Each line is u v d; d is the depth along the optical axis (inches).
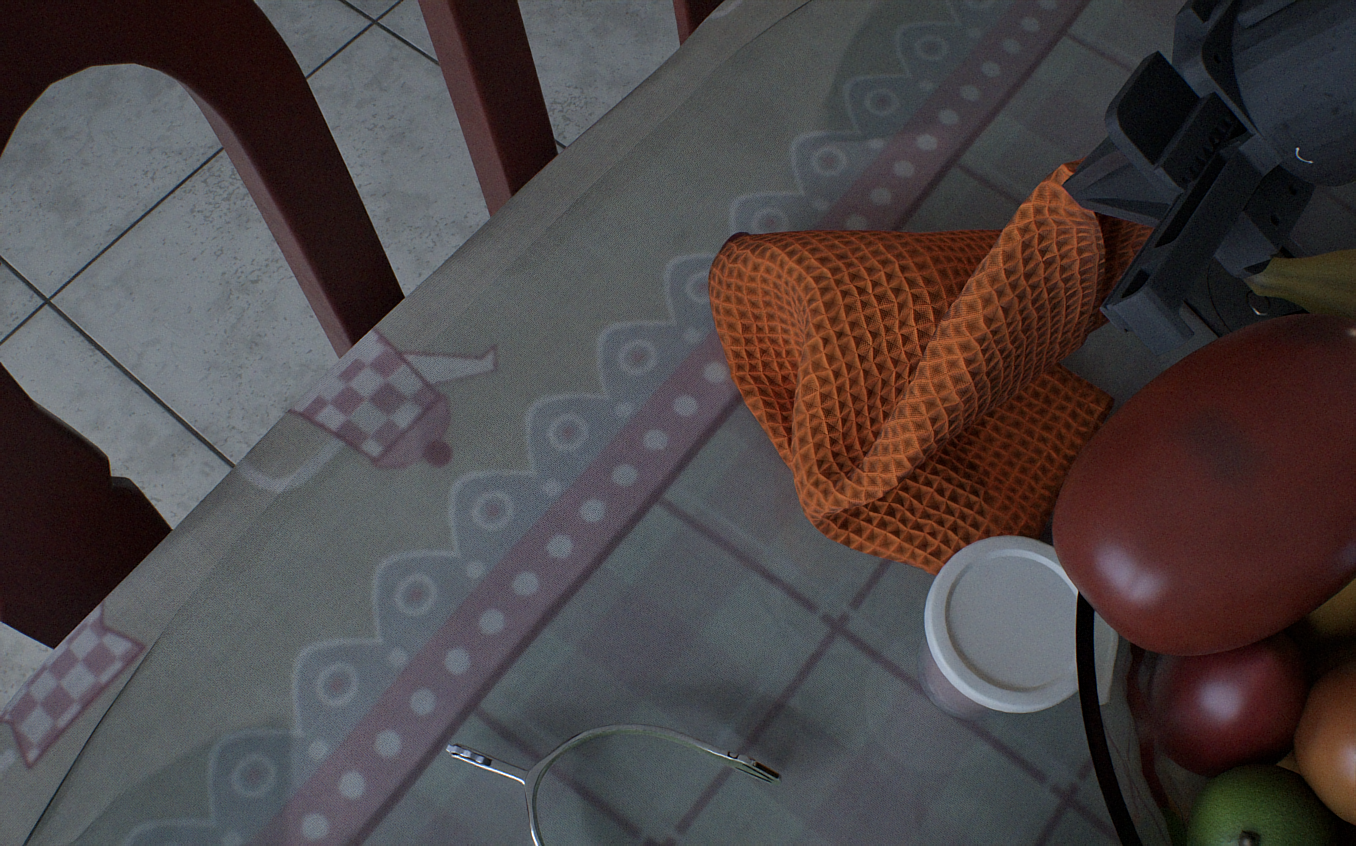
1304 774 13.99
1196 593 13.22
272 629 20.09
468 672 19.95
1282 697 14.35
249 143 18.98
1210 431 13.43
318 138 20.07
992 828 19.14
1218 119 11.79
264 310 56.71
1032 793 19.39
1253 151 11.48
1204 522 13.16
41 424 18.97
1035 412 21.91
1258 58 11.09
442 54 22.87
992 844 19.04
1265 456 13.10
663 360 22.47
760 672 20.11
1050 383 22.14
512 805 19.09
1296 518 12.97
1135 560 13.43
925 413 18.02
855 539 20.63
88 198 59.13
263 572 20.42
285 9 64.59
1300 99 10.81
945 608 17.48
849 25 26.02
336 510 20.96
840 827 19.10
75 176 59.68
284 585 20.39
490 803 19.09
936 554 20.33
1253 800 13.85
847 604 20.65
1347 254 16.46
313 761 19.25
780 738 19.67
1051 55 25.91
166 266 57.58
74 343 55.70
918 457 18.43
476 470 21.44
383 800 19.04
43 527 20.17
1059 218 15.98
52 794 18.76
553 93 62.54
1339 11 10.16
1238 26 11.38
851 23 26.05
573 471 21.50
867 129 24.86
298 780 19.12
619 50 63.88
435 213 59.23
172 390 54.83
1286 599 13.23
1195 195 11.68
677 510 21.26
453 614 20.35
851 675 20.14
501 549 20.86
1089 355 22.81
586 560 20.83
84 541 21.16
